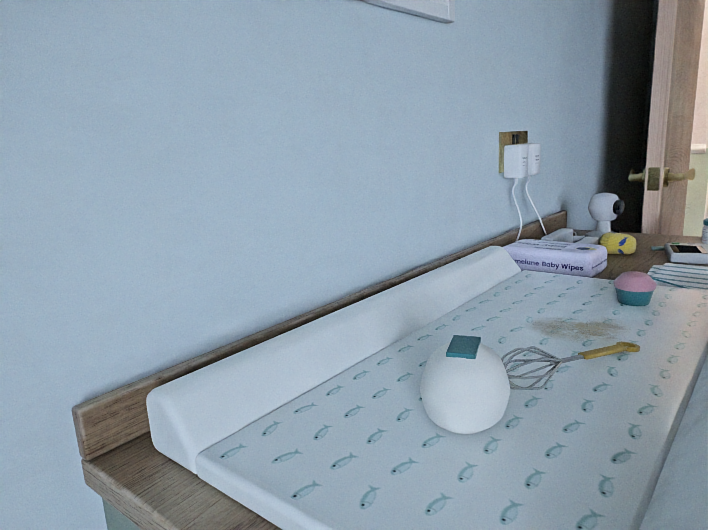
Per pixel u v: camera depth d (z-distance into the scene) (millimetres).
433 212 934
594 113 1605
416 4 799
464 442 414
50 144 443
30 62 426
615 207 1163
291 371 521
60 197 453
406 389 506
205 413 446
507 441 412
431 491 359
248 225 613
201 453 421
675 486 332
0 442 437
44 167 441
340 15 698
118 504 428
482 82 1027
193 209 554
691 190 3749
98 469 447
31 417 453
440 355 431
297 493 365
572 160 1493
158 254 528
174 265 544
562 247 953
